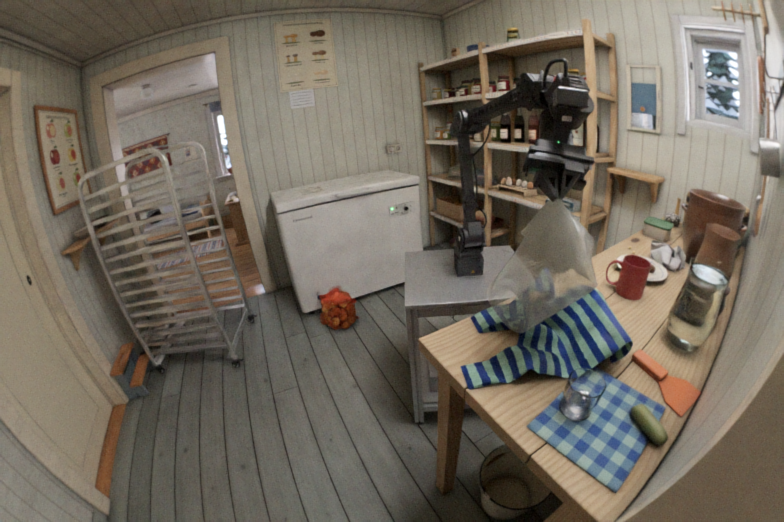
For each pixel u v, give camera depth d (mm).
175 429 1177
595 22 1108
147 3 885
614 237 1538
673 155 1048
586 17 1138
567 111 347
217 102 4020
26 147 670
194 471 974
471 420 1229
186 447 1088
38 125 734
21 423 399
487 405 446
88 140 1346
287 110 2016
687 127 921
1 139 490
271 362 1683
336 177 2393
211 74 3048
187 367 1628
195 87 3410
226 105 1782
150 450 1025
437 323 1918
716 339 429
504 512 707
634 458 288
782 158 188
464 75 2265
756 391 70
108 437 1015
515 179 1948
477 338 601
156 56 1375
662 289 646
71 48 812
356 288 2173
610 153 1367
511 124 1977
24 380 560
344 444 1170
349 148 2347
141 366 1446
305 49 1872
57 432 648
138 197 3966
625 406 375
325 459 1099
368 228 2041
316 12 1773
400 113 2414
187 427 1202
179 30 1373
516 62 1749
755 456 58
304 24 1779
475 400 462
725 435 82
